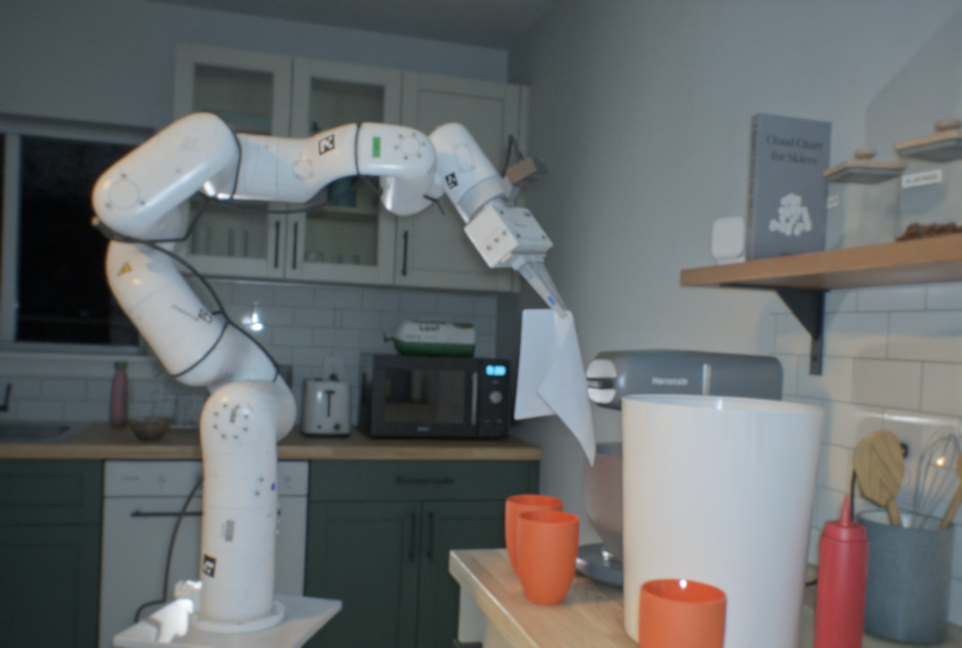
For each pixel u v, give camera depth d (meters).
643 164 2.241
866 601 1.149
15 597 2.513
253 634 1.088
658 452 1.023
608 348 2.415
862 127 1.438
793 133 1.422
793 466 0.997
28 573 2.521
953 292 1.227
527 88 3.177
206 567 1.111
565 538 1.196
